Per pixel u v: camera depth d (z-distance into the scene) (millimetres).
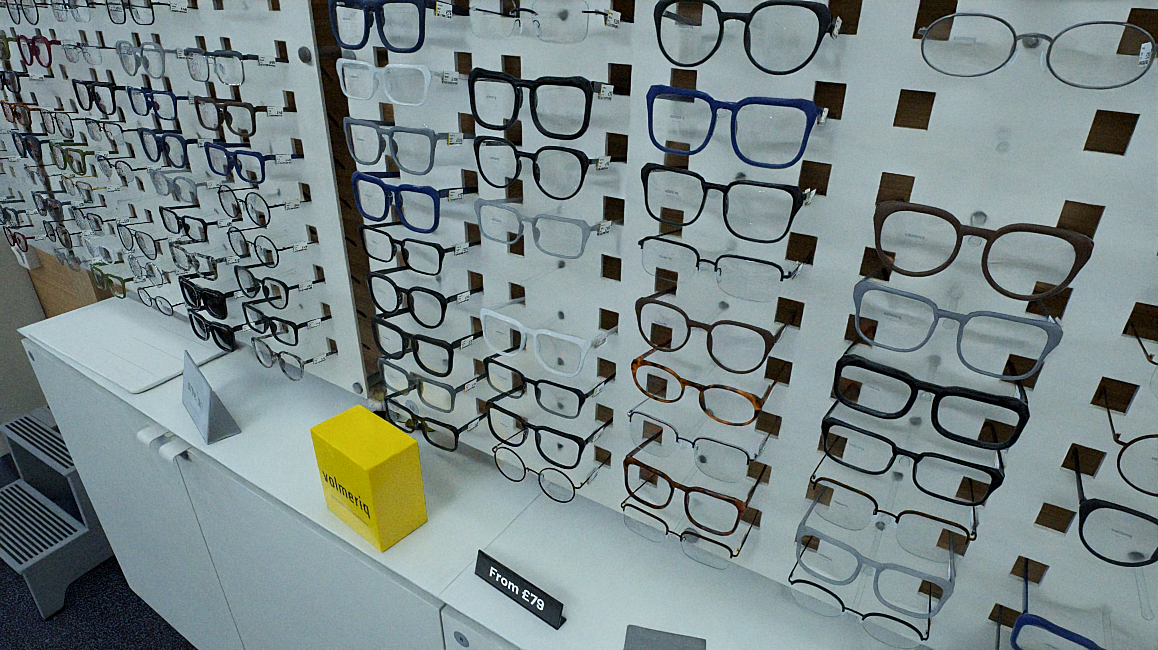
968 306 490
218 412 1051
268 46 805
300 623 1034
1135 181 406
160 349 1216
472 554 802
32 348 1279
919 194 479
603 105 590
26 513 1822
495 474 937
